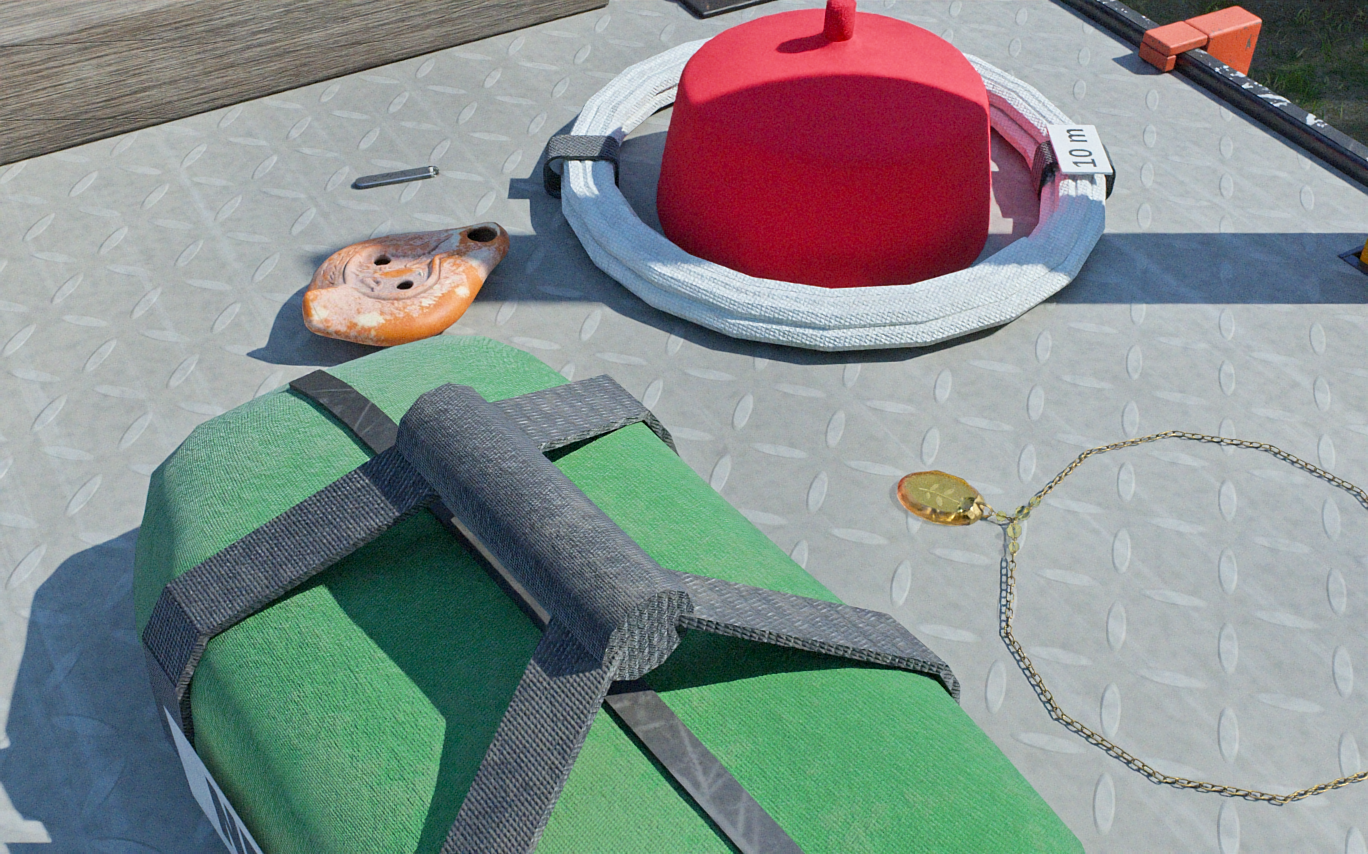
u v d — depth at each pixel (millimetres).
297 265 825
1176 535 684
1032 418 741
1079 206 835
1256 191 895
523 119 942
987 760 482
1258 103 952
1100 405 750
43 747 588
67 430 723
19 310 791
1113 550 676
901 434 731
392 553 525
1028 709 610
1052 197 861
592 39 1020
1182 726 605
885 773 466
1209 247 852
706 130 792
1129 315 804
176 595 522
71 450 713
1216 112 963
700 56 834
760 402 747
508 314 796
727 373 763
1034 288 788
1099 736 598
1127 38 1030
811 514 690
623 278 802
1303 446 730
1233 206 883
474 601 509
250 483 556
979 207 822
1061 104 967
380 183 882
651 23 1039
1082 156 862
